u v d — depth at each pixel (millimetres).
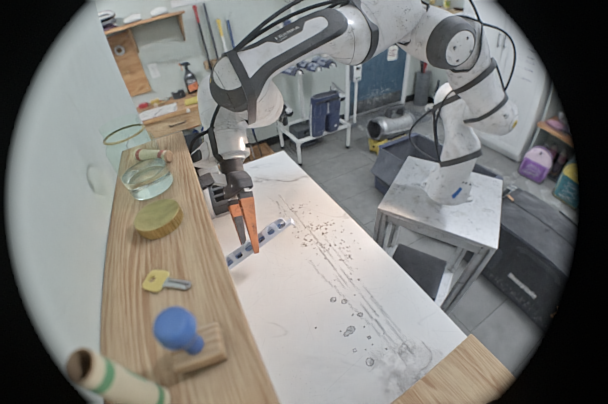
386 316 455
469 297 1306
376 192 2067
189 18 1860
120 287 225
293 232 640
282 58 383
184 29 1892
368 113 3271
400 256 1291
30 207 163
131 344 182
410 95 3408
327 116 2264
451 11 2338
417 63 3136
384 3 390
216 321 193
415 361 388
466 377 274
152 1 1672
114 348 180
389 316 454
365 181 2193
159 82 2039
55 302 155
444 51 417
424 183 939
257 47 387
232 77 380
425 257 1266
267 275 553
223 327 189
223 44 2043
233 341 180
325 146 2734
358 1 402
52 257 172
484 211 804
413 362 388
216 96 405
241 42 371
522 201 1236
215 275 226
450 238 775
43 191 188
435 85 3147
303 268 556
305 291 514
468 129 733
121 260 251
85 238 233
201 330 170
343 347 423
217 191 753
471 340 307
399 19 402
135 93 1982
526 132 1937
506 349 1059
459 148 725
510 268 1167
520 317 1160
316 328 454
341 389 373
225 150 480
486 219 777
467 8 1926
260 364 166
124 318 200
